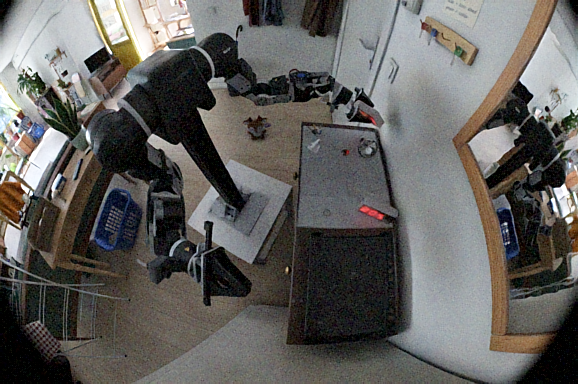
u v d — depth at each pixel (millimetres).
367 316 364
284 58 1894
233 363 243
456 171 298
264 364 261
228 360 252
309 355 323
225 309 932
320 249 485
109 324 637
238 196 811
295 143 1731
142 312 803
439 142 362
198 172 1540
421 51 400
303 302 402
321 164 652
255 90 552
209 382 150
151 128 277
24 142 1394
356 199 576
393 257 421
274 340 422
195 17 1442
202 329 823
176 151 1672
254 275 1087
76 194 599
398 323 341
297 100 605
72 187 599
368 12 760
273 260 1152
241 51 1829
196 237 1216
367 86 846
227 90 2236
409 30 438
